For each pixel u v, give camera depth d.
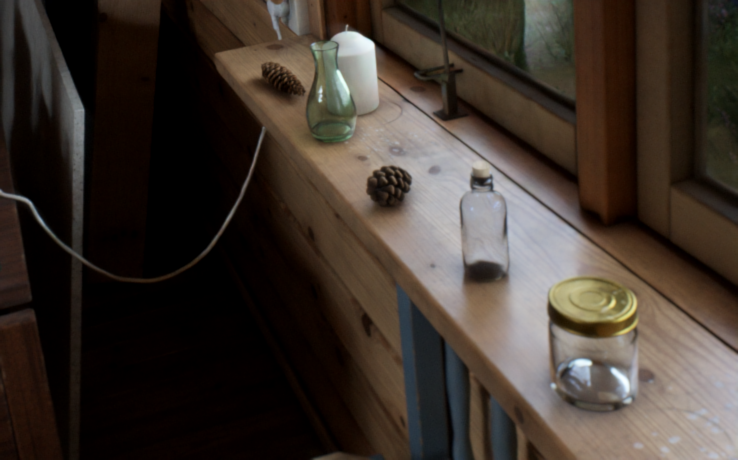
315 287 1.868
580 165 0.943
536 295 0.836
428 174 1.064
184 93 2.859
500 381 0.746
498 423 1.068
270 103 1.306
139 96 2.533
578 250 0.892
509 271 0.874
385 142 1.151
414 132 1.167
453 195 1.014
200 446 2.035
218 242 2.713
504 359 0.764
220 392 2.188
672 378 0.721
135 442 2.070
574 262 0.875
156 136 3.494
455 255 0.909
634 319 0.687
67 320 1.758
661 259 0.862
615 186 0.912
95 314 2.536
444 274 0.882
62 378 1.853
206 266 2.688
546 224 0.940
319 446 1.993
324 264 1.782
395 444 1.580
